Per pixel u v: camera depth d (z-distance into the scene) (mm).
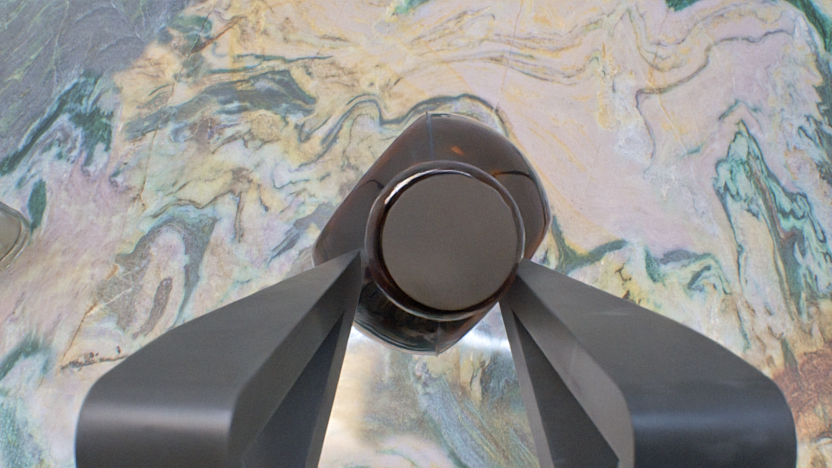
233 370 78
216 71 420
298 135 403
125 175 396
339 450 341
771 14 428
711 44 421
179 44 427
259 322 95
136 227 385
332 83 415
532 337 124
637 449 69
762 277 369
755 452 69
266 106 411
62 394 353
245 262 376
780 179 388
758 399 70
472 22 429
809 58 416
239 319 96
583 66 417
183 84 417
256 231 383
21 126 408
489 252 101
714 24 426
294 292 111
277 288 113
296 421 111
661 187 388
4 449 344
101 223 386
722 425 69
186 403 72
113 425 71
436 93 412
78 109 412
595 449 106
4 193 393
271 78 417
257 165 397
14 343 362
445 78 415
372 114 407
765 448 69
